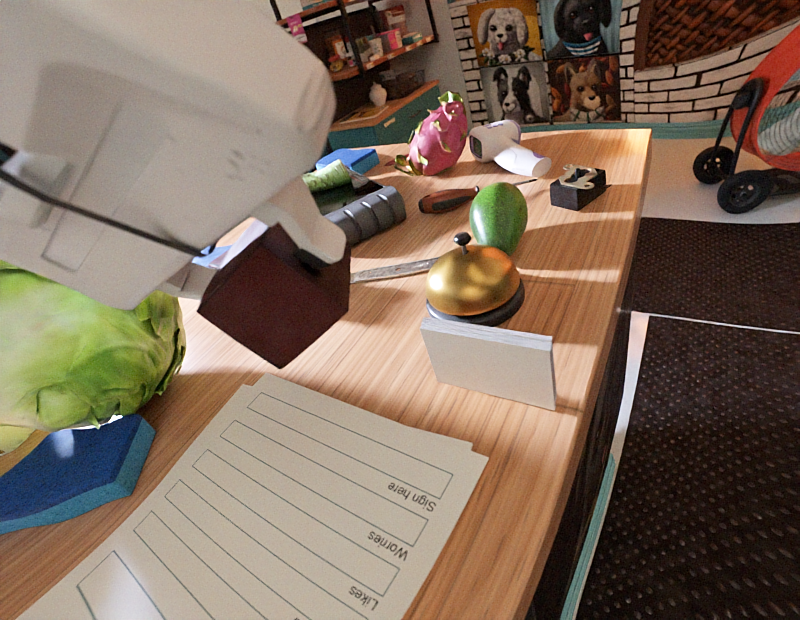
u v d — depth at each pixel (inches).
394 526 9.06
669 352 54.86
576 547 20.61
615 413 27.46
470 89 125.64
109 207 6.17
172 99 4.06
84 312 10.96
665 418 47.83
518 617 7.74
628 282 22.10
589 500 21.45
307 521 9.66
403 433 10.89
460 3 109.01
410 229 20.13
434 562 8.25
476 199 15.98
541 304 13.62
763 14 88.07
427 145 22.64
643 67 98.29
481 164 24.07
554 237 16.40
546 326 12.79
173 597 8.85
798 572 35.17
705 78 94.66
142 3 3.72
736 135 74.11
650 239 74.64
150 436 13.23
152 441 13.28
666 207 81.41
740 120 71.07
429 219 20.42
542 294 13.98
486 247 13.63
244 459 11.58
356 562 8.63
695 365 52.02
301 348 8.23
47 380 10.54
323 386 13.31
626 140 21.90
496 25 108.31
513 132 23.91
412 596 7.81
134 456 12.23
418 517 9.08
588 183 16.68
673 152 99.43
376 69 126.68
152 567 9.54
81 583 9.83
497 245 15.13
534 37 105.91
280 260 7.15
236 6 4.42
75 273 8.02
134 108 4.49
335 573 8.54
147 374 12.90
